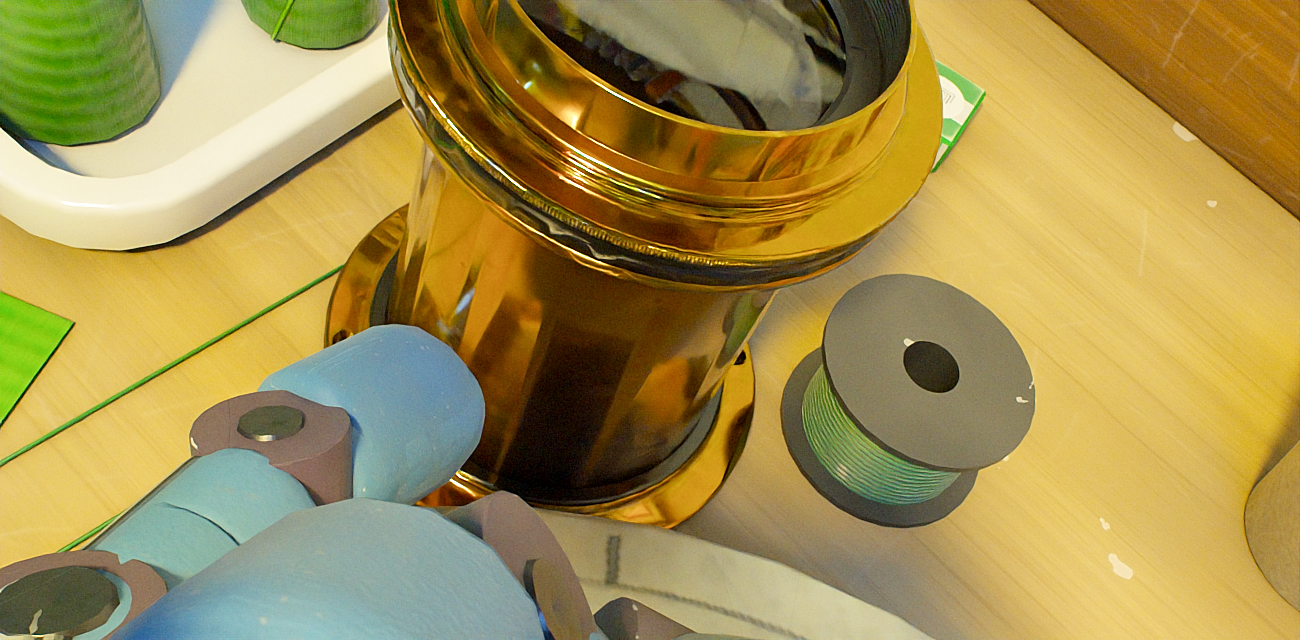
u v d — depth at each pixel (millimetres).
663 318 231
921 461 285
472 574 68
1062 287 369
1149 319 371
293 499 129
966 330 309
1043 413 342
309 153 314
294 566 61
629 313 229
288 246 308
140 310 289
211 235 304
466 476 279
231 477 126
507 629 68
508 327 241
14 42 281
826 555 301
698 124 192
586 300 227
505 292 234
